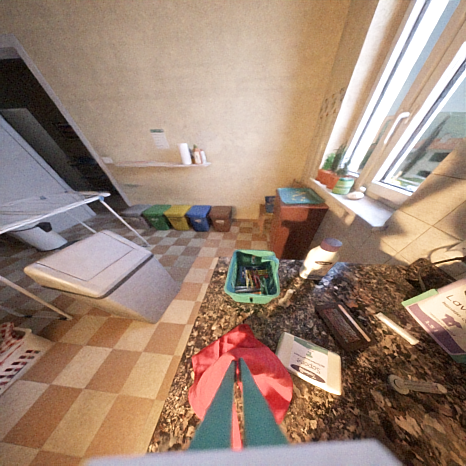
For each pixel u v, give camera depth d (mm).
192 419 211
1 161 1665
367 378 245
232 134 1504
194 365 258
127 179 1996
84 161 3379
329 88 1148
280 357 242
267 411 66
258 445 50
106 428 667
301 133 1446
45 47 1178
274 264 376
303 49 1074
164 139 1591
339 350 278
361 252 690
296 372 226
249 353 159
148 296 924
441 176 405
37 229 1656
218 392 81
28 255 1743
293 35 1033
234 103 1326
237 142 1553
